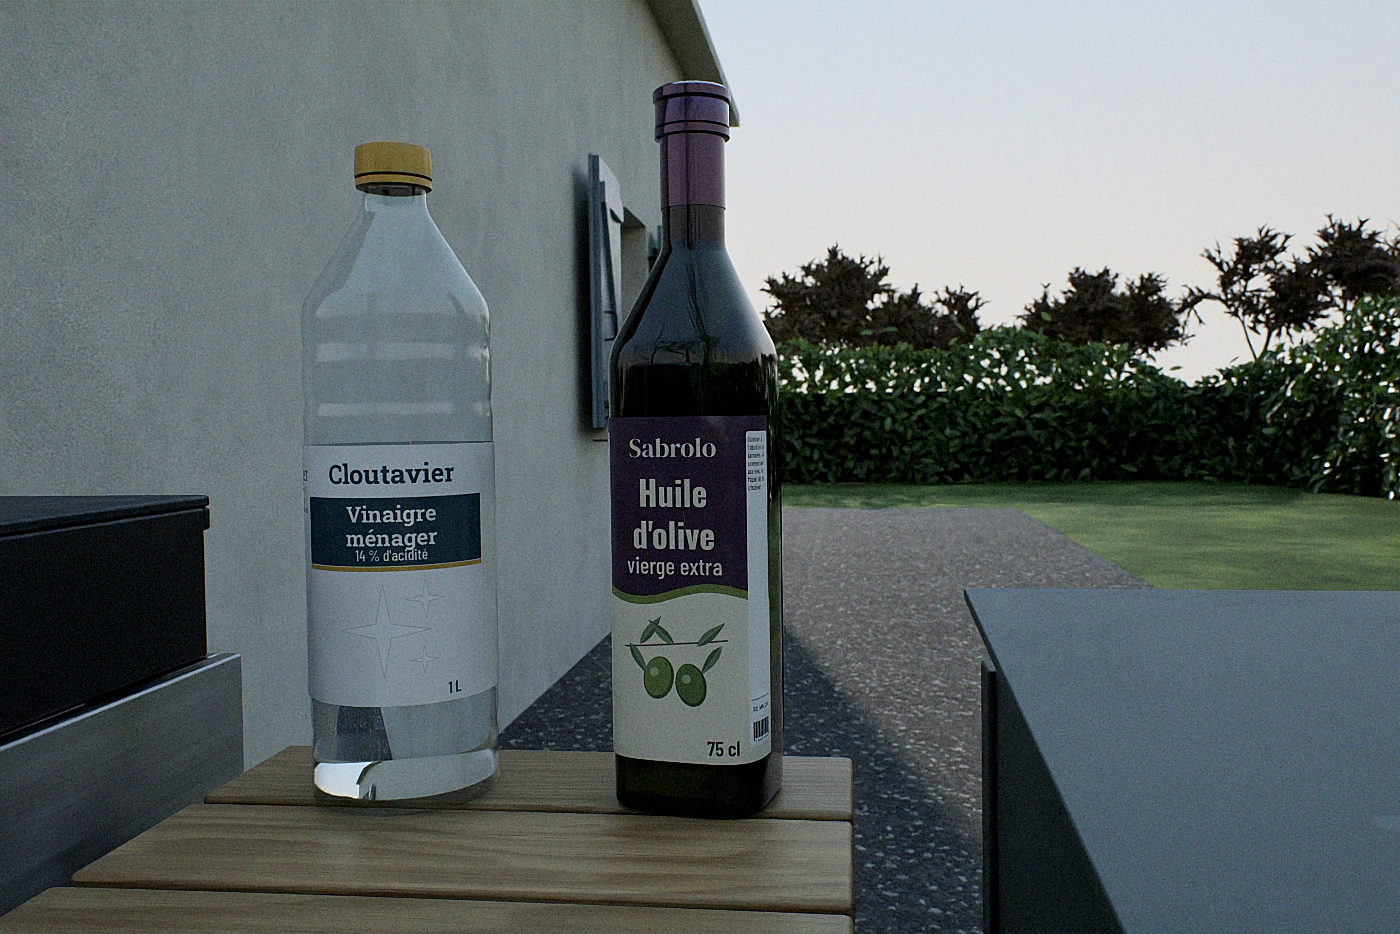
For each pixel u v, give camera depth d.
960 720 3.923
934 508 12.665
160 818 0.548
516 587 4.035
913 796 3.153
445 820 0.476
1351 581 6.938
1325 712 0.393
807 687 4.425
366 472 0.472
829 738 3.725
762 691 0.477
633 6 6.371
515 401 4.044
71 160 1.752
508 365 3.965
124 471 1.869
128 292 1.884
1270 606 0.544
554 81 4.632
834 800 0.493
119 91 1.869
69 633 0.493
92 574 0.508
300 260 2.471
